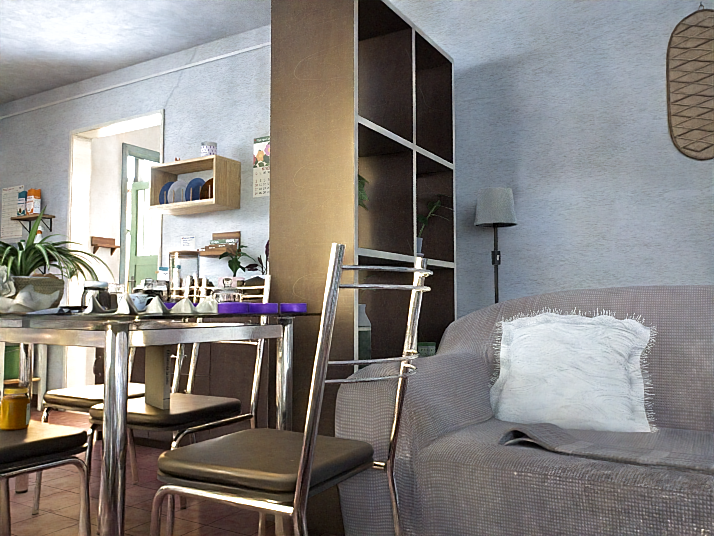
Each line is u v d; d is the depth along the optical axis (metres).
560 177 2.789
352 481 1.500
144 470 2.899
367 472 1.483
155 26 3.740
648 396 1.681
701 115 2.499
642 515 1.167
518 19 2.928
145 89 4.261
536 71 2.871
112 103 4.435
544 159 2.830
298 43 2.268
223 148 3.857
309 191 2.207
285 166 2.269
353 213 2.107
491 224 2.736
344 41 2.164
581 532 1.229
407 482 1.430
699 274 2.487
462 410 1.606
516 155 2.898
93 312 1.599
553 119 2.819
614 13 2.707
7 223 5.035
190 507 2.366
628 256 2.626
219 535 2.077
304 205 2.215
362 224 2.631
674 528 1.142
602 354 1.688
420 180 2.981
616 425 1.576
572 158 2.766
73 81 4.654
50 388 4.631
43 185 4.813
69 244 4.598
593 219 2.707
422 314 2.938
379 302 2.569
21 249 1.959
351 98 2.136
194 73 4.024
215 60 3.931
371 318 2.585
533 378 1.723
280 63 2.306
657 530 1.157
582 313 1.844
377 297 2.575
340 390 1.545
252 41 3.781
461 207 3.025
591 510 1.215
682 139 2.530
